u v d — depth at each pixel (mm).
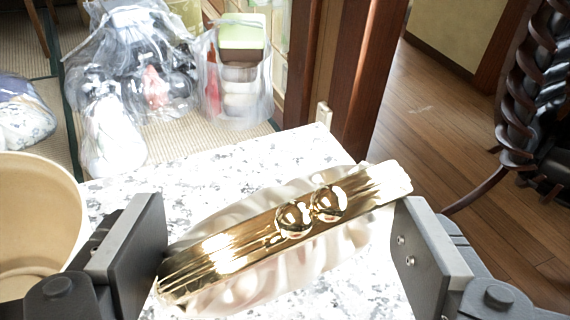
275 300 331
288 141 480
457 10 2110
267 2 1432
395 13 1125
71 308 75
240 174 436
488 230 1442
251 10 1989
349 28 1182
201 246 97
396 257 119
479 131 1862
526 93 1172
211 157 454
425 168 1665
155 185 419
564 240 1425
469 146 1781
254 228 98
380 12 1099
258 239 96
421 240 99
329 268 144
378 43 1171
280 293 134
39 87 1975
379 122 1883
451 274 86
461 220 1470
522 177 1262
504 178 1641
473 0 2010
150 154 1660
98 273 87
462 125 1891
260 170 442
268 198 125
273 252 96
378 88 1302
